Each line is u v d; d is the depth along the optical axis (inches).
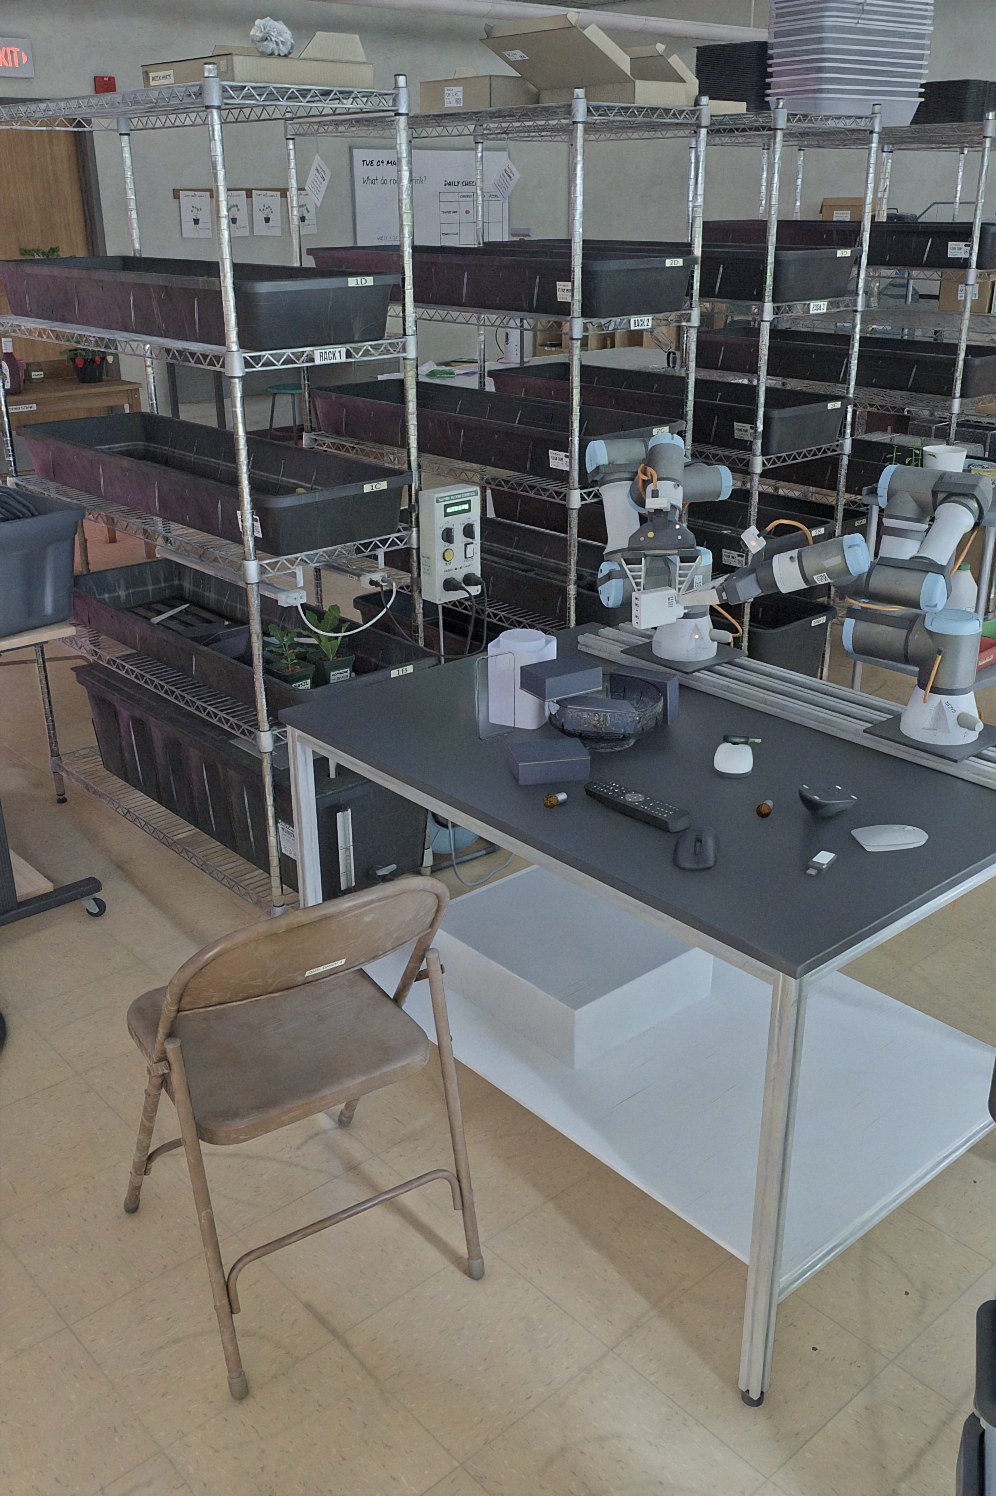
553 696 89.26
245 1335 82.74
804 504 214.56
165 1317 84.11
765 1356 76.59
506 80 132.14
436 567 117.54
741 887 72.48
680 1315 83.99
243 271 125.44
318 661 119.77
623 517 100.60
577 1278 86.91
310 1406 77.88
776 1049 68.40
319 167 149.34
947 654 85.60
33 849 144.30
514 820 80.38
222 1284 76.50
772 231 139.50
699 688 100.92
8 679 194.91
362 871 122.05
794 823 79.75
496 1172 96.34
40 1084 106.20
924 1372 79.83
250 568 107.96
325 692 111.23
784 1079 68.32
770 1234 72.31
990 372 175.99
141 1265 88.20
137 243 141.97
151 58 324.51
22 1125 101.54
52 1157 98.15
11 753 169.11
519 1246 89.57
